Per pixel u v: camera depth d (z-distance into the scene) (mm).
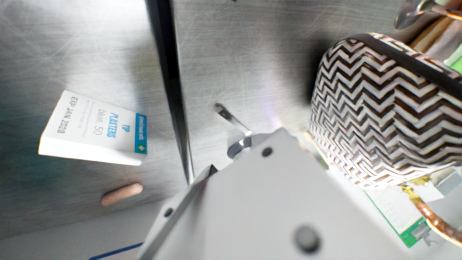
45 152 138
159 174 382
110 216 500
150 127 255
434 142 110
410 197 192
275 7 150
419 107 115
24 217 337
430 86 114
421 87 117
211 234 53
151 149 299
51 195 306
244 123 286
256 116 281
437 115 107
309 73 240
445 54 238
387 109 133
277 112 293
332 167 343
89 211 420
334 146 242
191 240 56
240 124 275
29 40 125
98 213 449
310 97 291
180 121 803
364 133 167
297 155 59
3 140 183
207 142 294
